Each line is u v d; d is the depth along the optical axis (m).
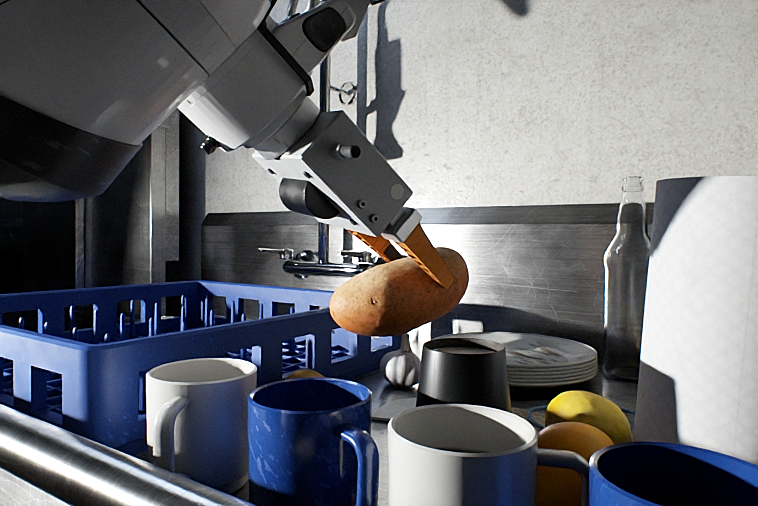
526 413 0.590
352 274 1.025
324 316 0.689
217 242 1.324
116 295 0.972
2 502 0.440
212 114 0.349
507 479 0.267
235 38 0.268
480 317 0.948
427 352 0.388
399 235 0.398
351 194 0.377
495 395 0.374
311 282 1.160
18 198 0.257
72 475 0.327
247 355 0.842
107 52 0.230
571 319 0.863
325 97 1.062
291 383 0.398
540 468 0.358
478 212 0.963
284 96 0.351
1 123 0.223
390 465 0.295
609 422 0.434
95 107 0.239
